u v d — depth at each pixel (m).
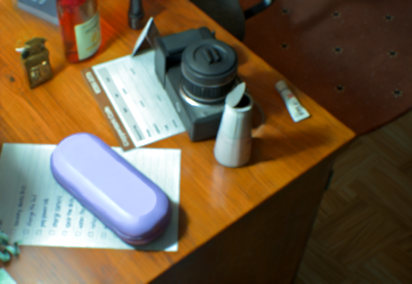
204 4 1.476
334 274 1.569
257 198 0.798
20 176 0.820
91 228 0.776
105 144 0.797
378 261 1.588
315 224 1.648
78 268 0.746
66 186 0.782
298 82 1.919
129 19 0.959
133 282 0.735
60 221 0.782
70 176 0.770
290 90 0.899
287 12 2.093
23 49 0.859
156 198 0.747
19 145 0.849
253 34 2.038
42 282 0.736
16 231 0.774
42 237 0.769
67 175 0.772
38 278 0.739
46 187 0.810
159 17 0.987
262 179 0.814
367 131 1.810
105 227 0.776
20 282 0.736
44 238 0.768
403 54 1.978
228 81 0.800
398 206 1.677
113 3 1.006
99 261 0.750
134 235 0.735
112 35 0.966
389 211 1.669
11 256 0.756
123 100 0.890
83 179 0.765
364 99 1.878
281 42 2.016
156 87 0.904
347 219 1.656
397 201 1.686
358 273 1.570
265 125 0.864
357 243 1.616
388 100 1.874
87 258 0.753
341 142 0.846
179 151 0.840
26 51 0.861
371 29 2.043
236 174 0.819
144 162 0.831
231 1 1.488
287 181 0.812
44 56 0.879
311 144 0.845
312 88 1.905
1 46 0.955
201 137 0.840
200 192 0.804
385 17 2.073
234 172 0.820
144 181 0.762
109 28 0.974
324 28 2.049
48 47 0.953
